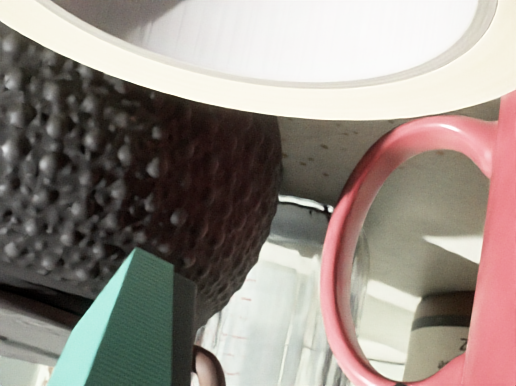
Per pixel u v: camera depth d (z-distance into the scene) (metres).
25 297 0.218
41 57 0.205
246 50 0.195
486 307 0.215
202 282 0.241
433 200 0.351
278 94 0.199
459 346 0.440
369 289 0.483
